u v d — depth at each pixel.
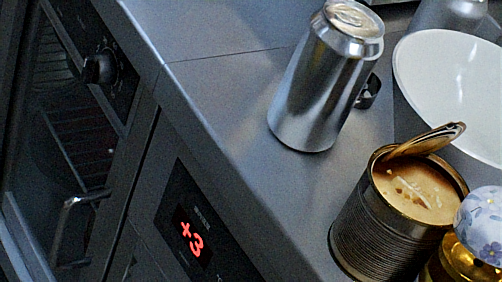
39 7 1.054
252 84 0.759
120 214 0.856
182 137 0.719
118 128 0.840
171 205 0.765
